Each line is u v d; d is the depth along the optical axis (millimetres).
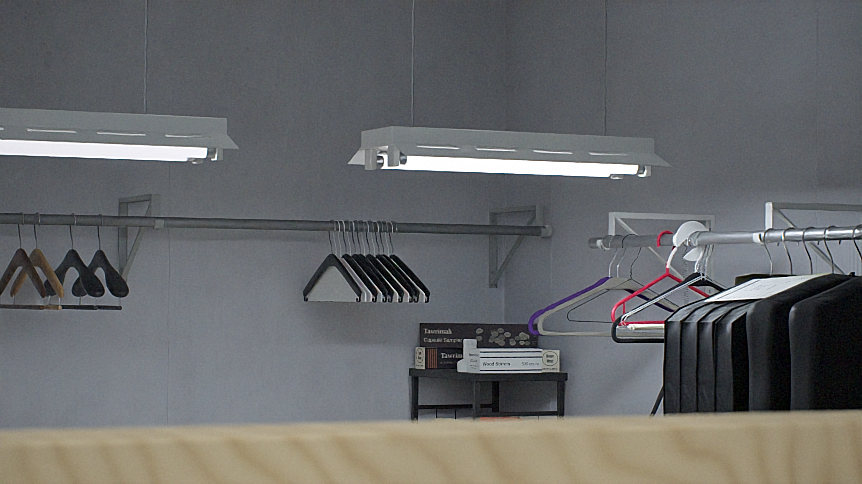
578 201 5517
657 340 4382
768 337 3725
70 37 5352
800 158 4610
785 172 4661
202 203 5501
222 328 5518
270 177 5589
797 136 4622
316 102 5653
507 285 5880
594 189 5441
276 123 5600
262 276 5572
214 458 740
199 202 5498
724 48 4895
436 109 5814
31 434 745
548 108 5679
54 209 5323
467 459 784
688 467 828
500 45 5909
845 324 3638
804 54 4603
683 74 5057
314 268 5640
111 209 5390
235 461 743
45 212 5313
